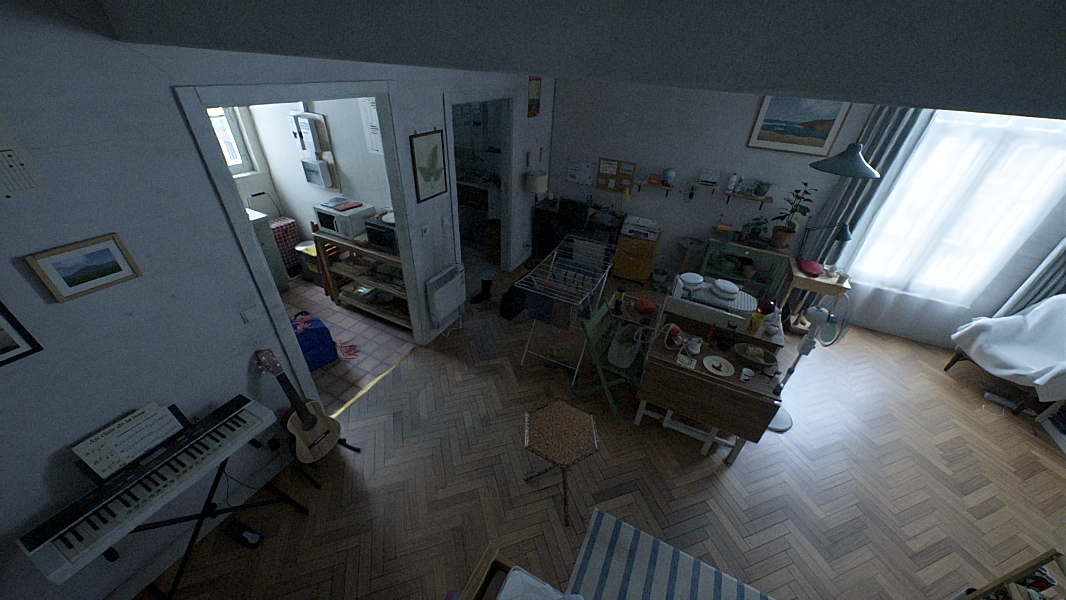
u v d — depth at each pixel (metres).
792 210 3.818
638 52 0.624
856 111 3.361
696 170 4.176
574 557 2.087
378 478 2.410
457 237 3.477
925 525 2.337
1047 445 2.907
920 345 3.916
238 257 1.844
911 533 2.291
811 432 2.896
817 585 2.033
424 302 3.301
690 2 0.564
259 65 1.696
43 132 1.212
